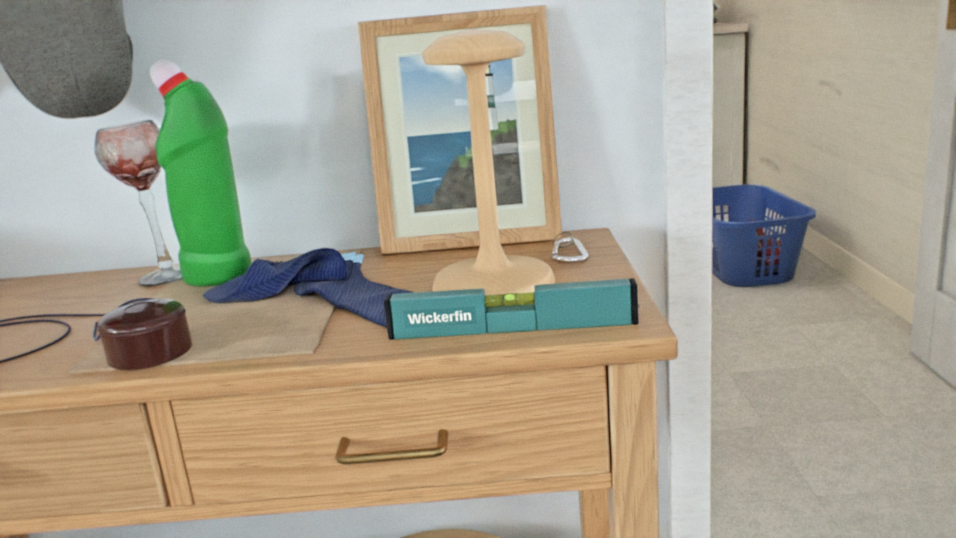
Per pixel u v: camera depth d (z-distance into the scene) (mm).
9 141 1046
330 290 875
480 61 754
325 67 1018
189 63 1016
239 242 954
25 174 1060
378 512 1228
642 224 1086
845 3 2767
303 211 1078
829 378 2201
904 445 1857
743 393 2163
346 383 716
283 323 814
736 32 3692
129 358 727
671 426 1168
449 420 744
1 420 742
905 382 2143
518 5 996
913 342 2274
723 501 1714
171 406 745
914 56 2358
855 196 2815
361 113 1037
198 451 753
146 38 1006
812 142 3145
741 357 2374
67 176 1061
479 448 754
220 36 1006
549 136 1000
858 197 2792
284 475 762
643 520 778
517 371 714
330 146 1050
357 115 1038
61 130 1042
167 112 892
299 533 1239
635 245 1095
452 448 754
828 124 2985
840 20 2816
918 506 1641
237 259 949
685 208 1065
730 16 4022
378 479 764
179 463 762
